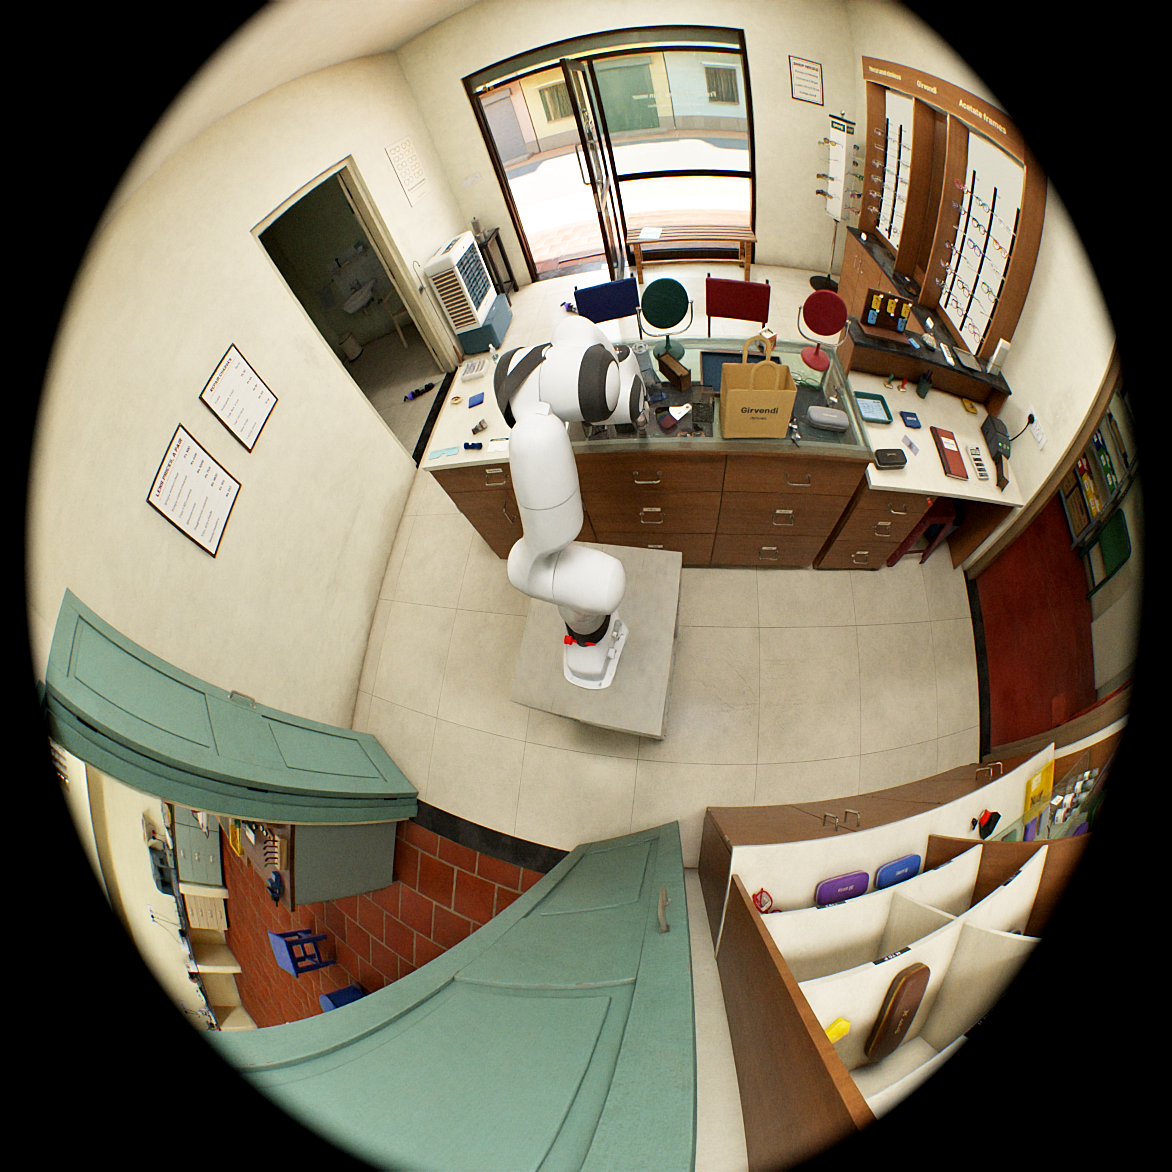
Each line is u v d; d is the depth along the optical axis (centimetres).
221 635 111.4
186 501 90.1
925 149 61.2
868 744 129.5
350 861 122.2
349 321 400.0
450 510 249.6
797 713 148.1
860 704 138.8
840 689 145.3
